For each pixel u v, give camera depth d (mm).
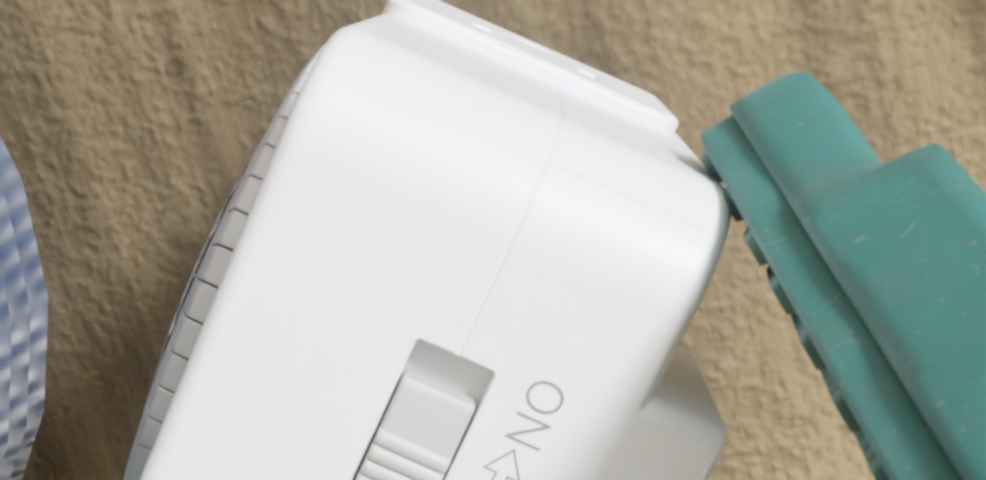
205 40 217
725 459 223
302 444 137
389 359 134
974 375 95
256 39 216
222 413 138
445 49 154
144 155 222
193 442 139
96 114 222
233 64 217
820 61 207
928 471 93
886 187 116
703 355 219
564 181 130
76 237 227
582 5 209
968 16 203
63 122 223
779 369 218
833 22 205
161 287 227
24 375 208
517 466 135
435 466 135
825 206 119
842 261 112
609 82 185
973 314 100
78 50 219
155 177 223
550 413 134
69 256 228
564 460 135
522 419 134
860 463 220
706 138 140
